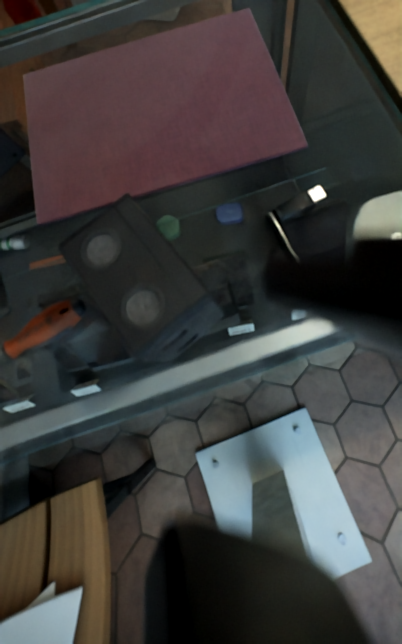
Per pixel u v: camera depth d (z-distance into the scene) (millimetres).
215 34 429
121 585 1049
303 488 1060
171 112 398
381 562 1013
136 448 1149
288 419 1125
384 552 1018
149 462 1083
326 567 63
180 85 409
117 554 1068
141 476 987
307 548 730
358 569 1012
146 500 1099
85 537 698
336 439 1105
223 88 402
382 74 404
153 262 244
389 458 1076
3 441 319
